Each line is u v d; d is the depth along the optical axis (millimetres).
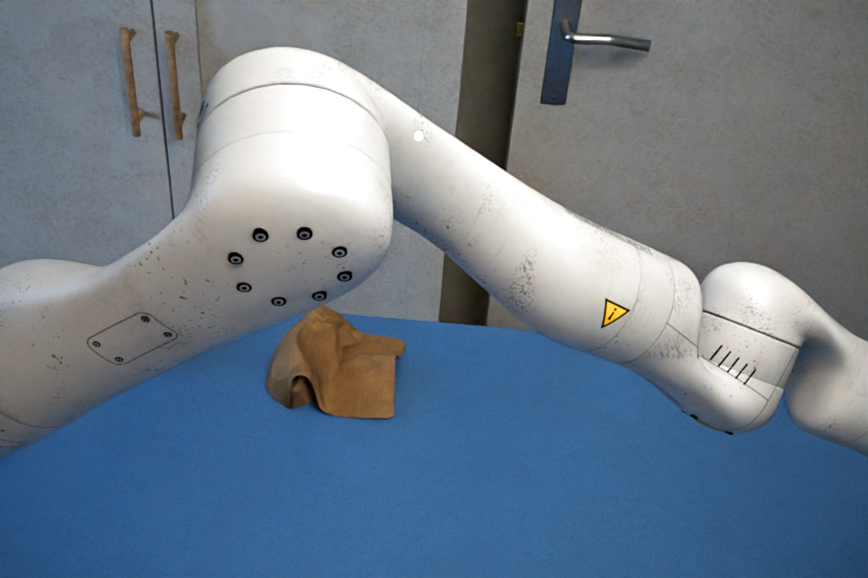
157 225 1624
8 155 1560
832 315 1792
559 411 1188
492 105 2089
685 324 552
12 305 487
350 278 439
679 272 558
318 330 1220
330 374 1205
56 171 1576
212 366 1208
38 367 489
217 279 434
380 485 1073
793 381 651
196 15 1416
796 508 1089
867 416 616
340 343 1249
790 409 650
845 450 1169
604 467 1119
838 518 1082
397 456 1110
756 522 1069
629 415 1191
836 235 1690
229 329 468
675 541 1040
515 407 1188
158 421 1127
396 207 518
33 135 1538
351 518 1034
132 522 1009
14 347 488
